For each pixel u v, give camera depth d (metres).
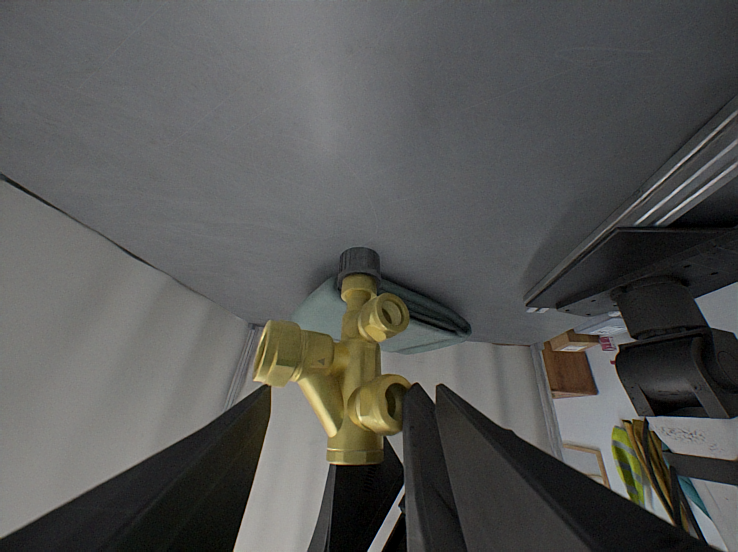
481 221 0.290
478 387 0.687
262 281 0.502
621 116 0.179
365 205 0.286
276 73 0.178
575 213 0.264
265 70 0.177
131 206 0.329
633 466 1.321
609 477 1.555
